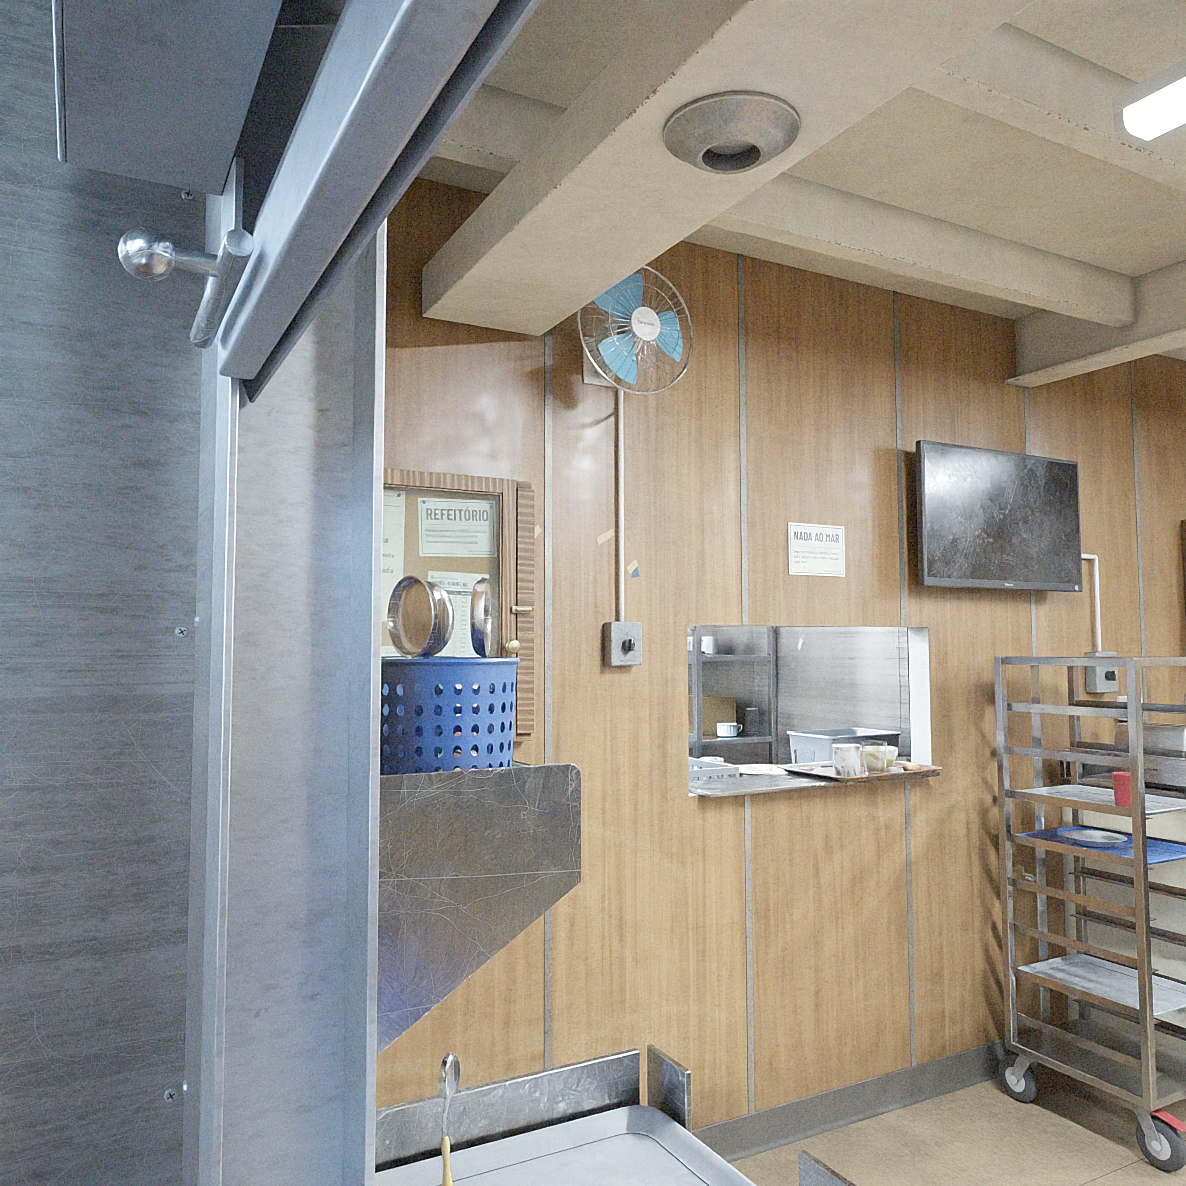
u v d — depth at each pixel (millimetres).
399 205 2218
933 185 2294
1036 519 3081
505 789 639
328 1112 562
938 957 2896
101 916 605
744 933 2562
